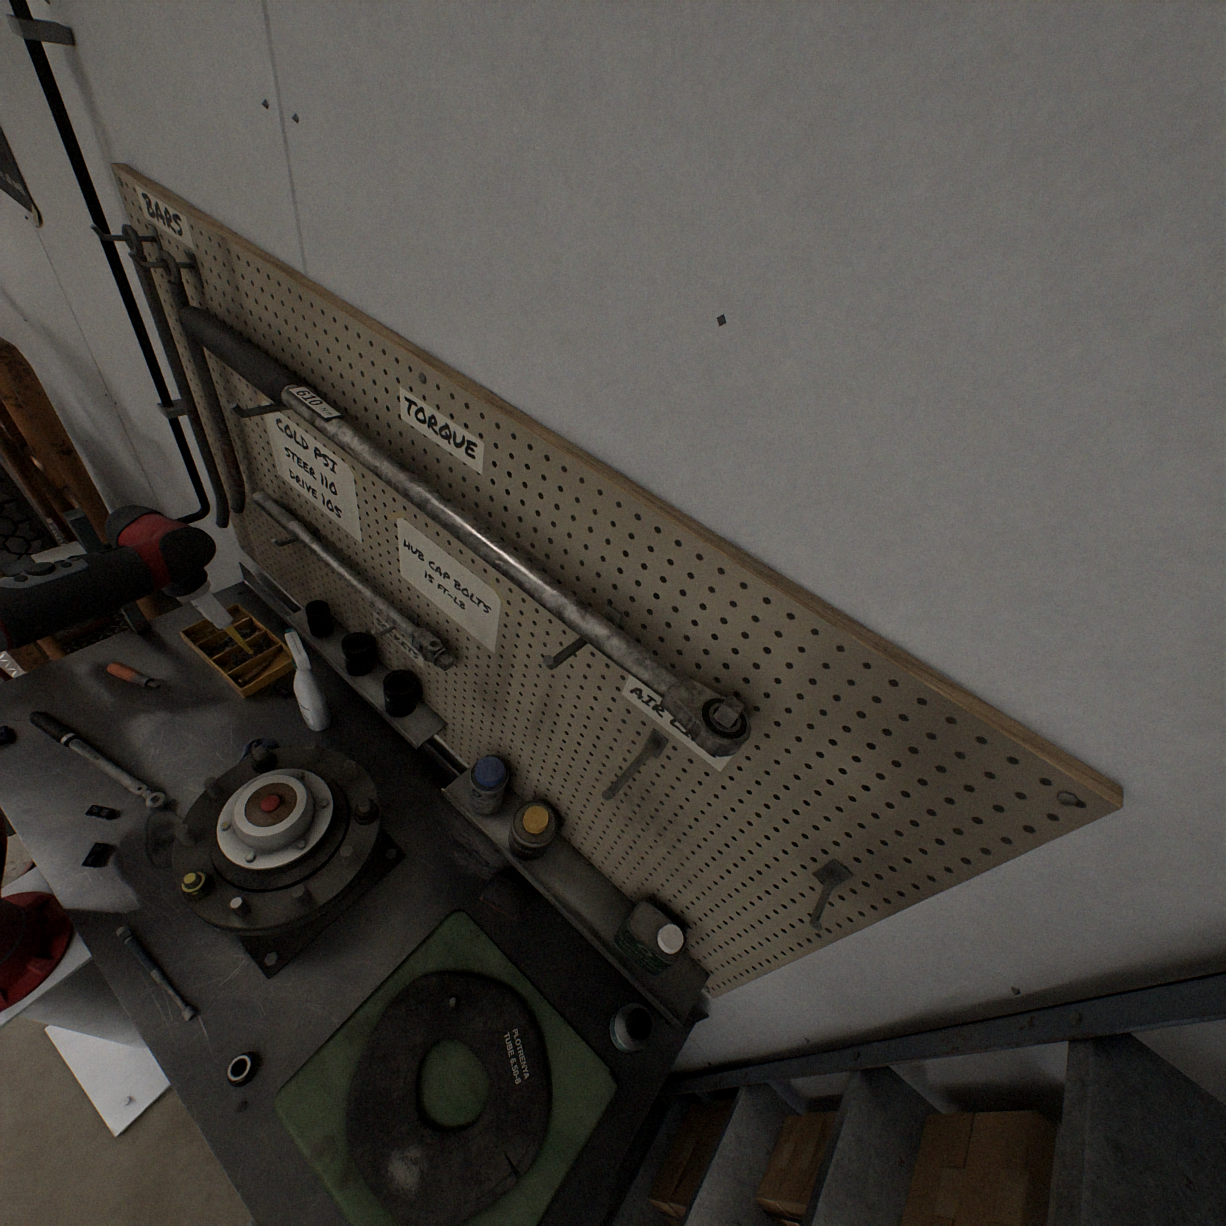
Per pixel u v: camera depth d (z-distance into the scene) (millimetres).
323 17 536
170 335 1006
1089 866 467
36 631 751
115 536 943
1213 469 311
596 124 427
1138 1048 472
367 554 1005
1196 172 267
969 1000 632
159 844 1098
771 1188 875
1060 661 406
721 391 468
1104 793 408
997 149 303
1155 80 261
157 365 1158
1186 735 379
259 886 929
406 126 537
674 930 877
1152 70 260
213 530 1674
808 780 587
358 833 1027
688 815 762
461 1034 977
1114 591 366
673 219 425
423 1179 846
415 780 1293
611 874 1014
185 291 889
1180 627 353
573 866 1033
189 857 945
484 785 996
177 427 1255
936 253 340
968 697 449
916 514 419
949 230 331
